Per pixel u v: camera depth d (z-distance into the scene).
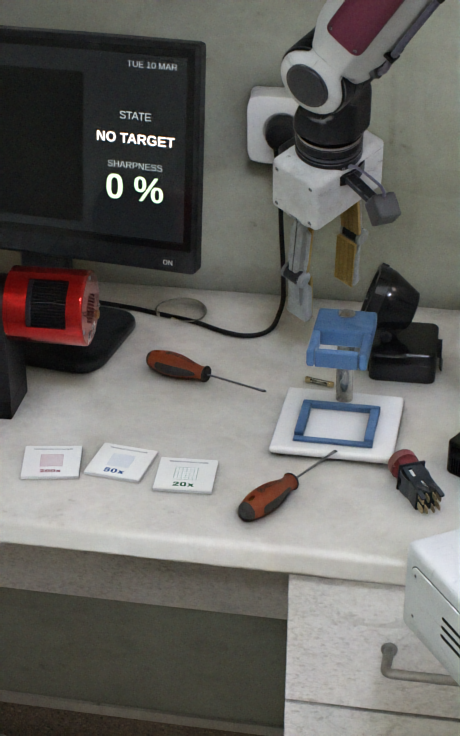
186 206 1.829
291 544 1.588
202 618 2.311
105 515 1.645
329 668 1.654
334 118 1.519
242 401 1.818
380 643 1.622
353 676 1.651
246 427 1.772
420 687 1.637
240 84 1.905
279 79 1.890
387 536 1.591
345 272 1.740
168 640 2.346
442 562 1.297
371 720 1.674
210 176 1.975
